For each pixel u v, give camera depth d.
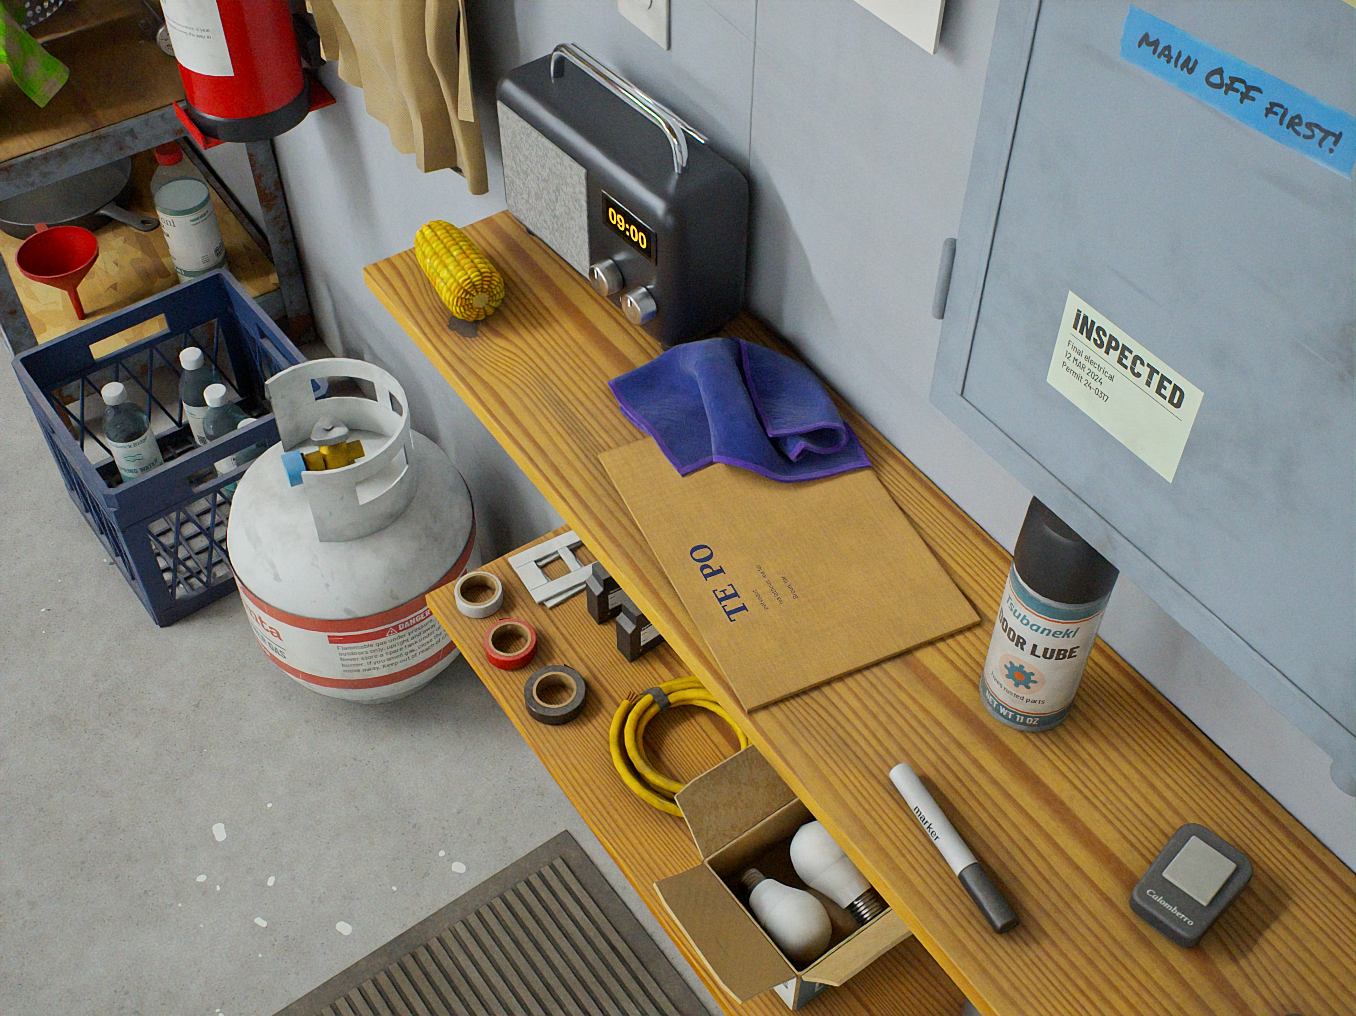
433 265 1.249
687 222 1.116
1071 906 0.910
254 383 2.417
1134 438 0.738
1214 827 0.945
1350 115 0.559
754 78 1.107
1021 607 0.914
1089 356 0.740
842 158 1.057
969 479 1.096
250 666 2.125
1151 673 1.012
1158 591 0.773
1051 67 0.677
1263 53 0.580
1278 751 0.937
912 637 1.036
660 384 1.191
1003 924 0.888
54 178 2.113
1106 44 0.644
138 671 2.119
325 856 1.931
